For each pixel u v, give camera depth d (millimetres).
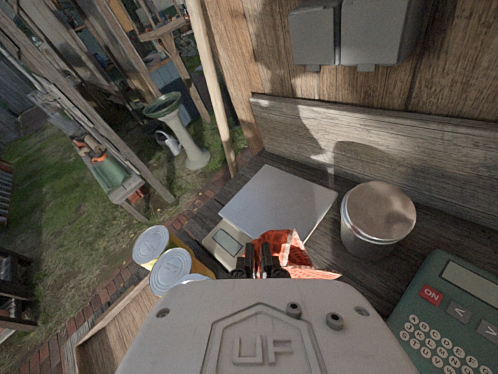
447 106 279
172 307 90
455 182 309
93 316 436
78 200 2466
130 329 386
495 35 212
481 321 225
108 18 1935
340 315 82
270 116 492
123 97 3038
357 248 333
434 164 312
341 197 439
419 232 350
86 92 3354
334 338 71
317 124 412
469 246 317
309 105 399
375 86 322
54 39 3490
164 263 346
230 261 390
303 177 507
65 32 2692
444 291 253
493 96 243
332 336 72
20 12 3893
